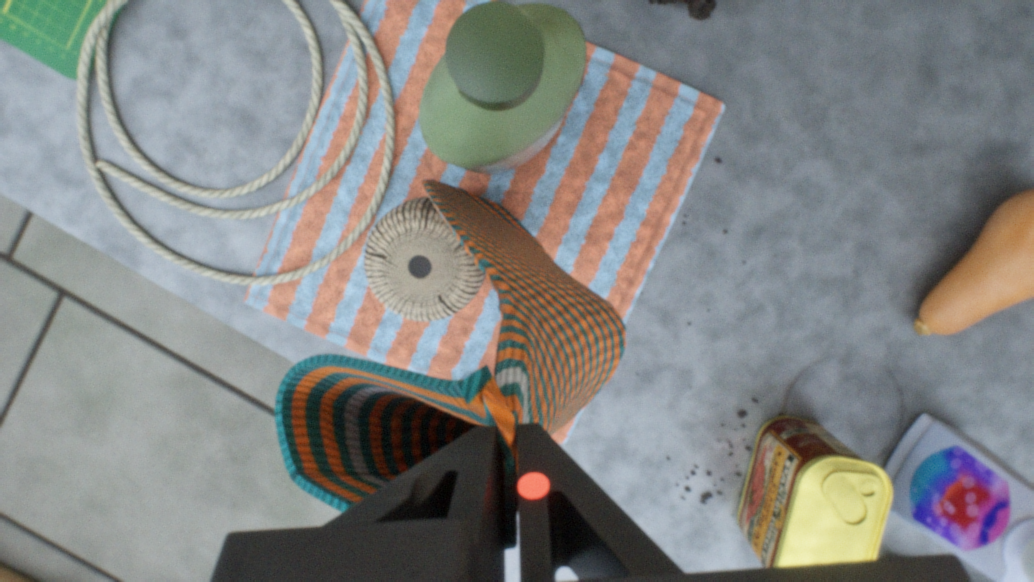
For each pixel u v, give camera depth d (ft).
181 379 4.524
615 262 1.524
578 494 0.373
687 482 1.602
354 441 0.627
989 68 1.471
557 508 0.388
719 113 1.479
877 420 1.575
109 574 4.732
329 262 1.522
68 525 4.673
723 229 1.526
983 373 1.557
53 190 1.541
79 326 4.491
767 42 1.473
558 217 1.513
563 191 1.506
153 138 1.523
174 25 1.490
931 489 1.426
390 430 0.684
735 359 1.563
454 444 0.398
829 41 1.470
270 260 1.540
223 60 1.498
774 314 1.548
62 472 4.624
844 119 1.491
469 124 0.860
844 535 1.331
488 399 0.433
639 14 1.470
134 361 4.514
